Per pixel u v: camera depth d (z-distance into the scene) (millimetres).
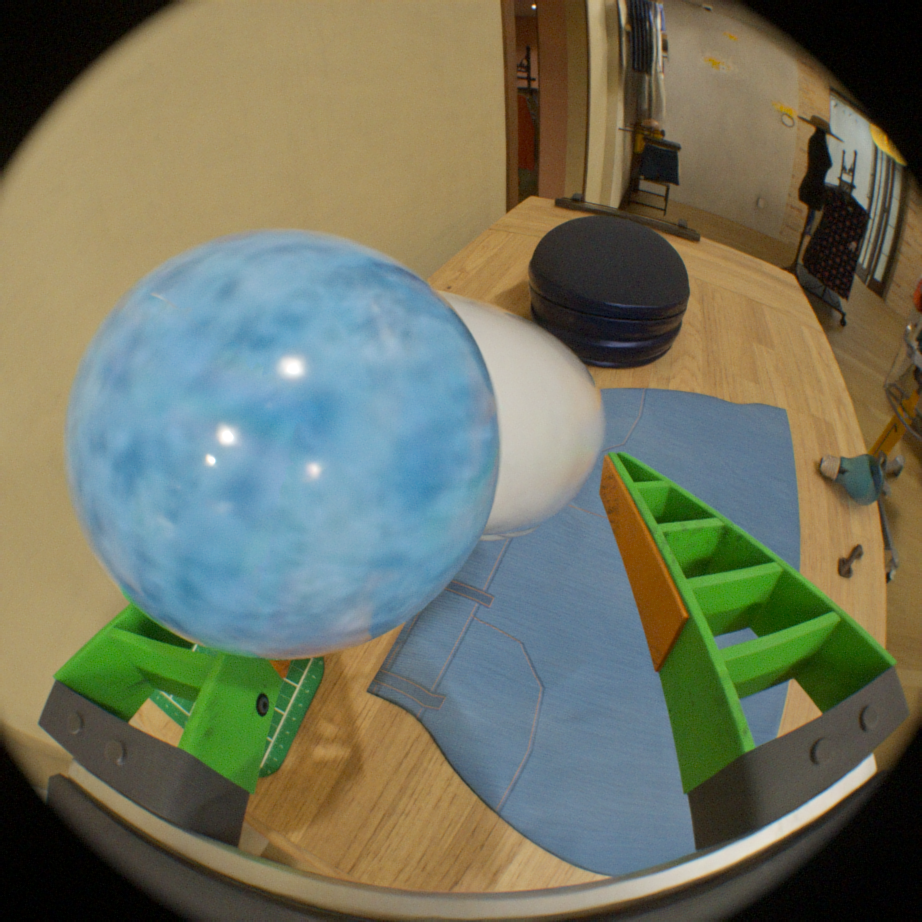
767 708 213
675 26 1966
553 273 427
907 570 969
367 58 381
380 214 590
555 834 184
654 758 211
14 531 204
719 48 1918
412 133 562
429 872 171
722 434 390
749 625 64
